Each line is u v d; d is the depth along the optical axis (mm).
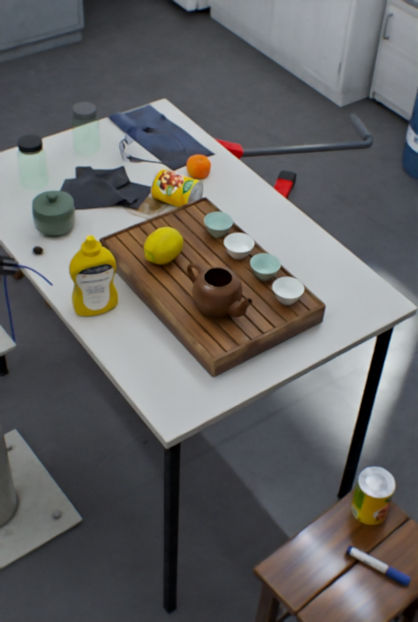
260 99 3906
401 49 3646
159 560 2268
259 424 2601
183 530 2334
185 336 1771
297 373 1767
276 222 2105
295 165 3557
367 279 1975
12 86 3884
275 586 1744
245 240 1943
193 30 4338
